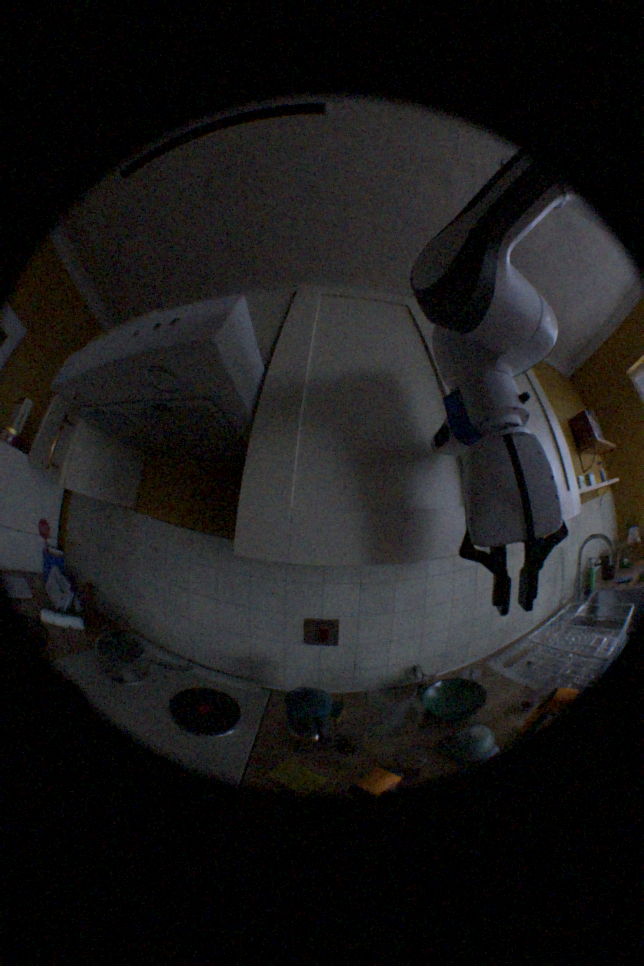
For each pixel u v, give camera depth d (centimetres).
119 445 42.9
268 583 44.0
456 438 19.1
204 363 19.0
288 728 12.1
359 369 34.4
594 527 46.5
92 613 19.2
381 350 37.2
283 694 26.2
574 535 46.7
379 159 25.3
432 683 24.1
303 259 86.4
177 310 19.4
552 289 56.0
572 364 100.5
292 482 24.8
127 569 37.9
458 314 11.4
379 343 38.2
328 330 39.2
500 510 12.9
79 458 26.8
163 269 71.9
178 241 57.7
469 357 17.7
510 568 44.8
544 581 40.0
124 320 95.8
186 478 54.9
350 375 33.7
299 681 30.5
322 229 68.3
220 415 28.6
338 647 36.7
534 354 12.2
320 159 27.6
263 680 29.5
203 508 51.6
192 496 52.7
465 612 39.8
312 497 25.0
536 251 40.0
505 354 14.3
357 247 78.1
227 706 16.1
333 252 82.1
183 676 21.1
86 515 41.6
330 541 22.1
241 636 36.0
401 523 23.3
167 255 63.6
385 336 39.5
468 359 17.8
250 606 40.6
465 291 9.5
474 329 12.8
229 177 29.9
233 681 25.7
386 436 29.1
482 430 16.3
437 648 35.0
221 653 32.2
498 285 8.3
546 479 11.0
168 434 35.6
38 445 21.8
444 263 9.2
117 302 78.1
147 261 60.9
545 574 41.3
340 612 41.6
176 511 50.2
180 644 30.6
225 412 28.9
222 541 47.5
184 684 18.2
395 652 35.6
